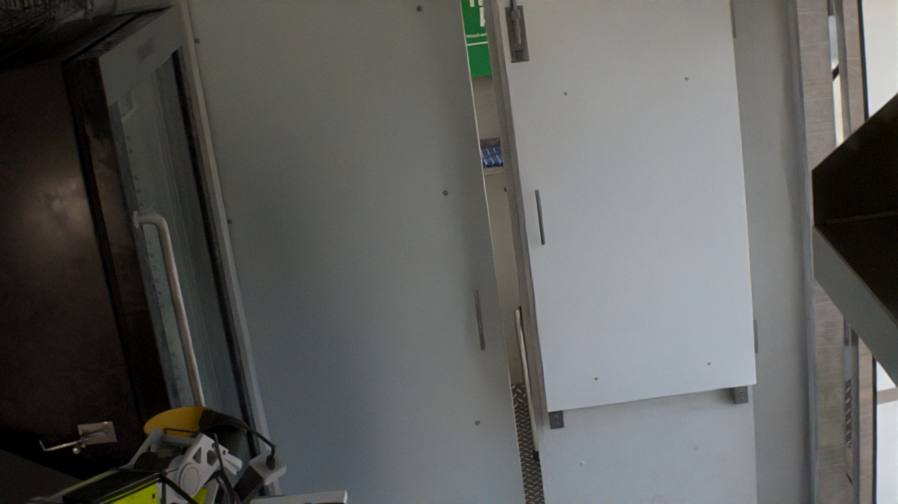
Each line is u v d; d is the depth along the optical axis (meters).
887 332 0.750
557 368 2.618
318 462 2.891
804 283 2.579
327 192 2.700
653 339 2.596
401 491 2.910
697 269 2.549
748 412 2.776
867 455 2.545
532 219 2.523
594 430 2.793
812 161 2.407
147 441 1.565
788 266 2.595
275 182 2.695
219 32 2.601
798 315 2.613
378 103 2.642
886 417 2.525
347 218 2.717
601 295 2.569
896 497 2.584
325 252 2.740
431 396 2.837
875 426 2.524
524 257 2.676
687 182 2.496
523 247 2.669
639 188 2.501
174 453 1.521
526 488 4.019
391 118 2.651
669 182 2.496
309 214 2.715
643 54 2.422
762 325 2.688
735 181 2.493
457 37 2.598
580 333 2.594
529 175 2.497
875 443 2.536
